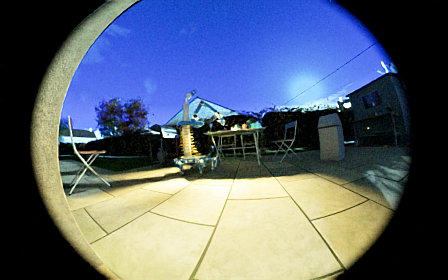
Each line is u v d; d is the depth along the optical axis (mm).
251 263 192
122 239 232
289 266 142
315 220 319
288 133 3544
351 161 951
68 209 87
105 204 464
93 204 408
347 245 108
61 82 89
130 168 1967
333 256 102
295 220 372
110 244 175
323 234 218
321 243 182
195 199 746
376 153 833
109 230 252
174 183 1133
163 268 155
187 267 178
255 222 430
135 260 152
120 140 5367
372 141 1544
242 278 134
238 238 331
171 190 920
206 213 553
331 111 3182
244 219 469
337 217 269
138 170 1798
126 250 183
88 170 1348
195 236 351
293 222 362
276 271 137
